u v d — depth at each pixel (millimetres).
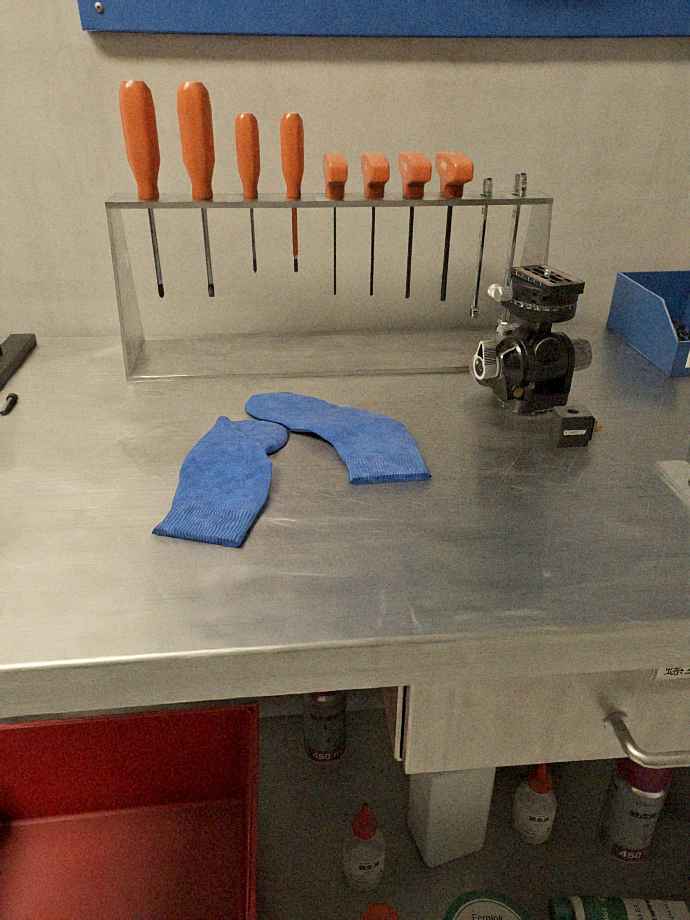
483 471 585
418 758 516
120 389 721
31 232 803
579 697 501
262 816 1017
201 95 654
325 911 908
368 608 439
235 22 714
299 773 1076
